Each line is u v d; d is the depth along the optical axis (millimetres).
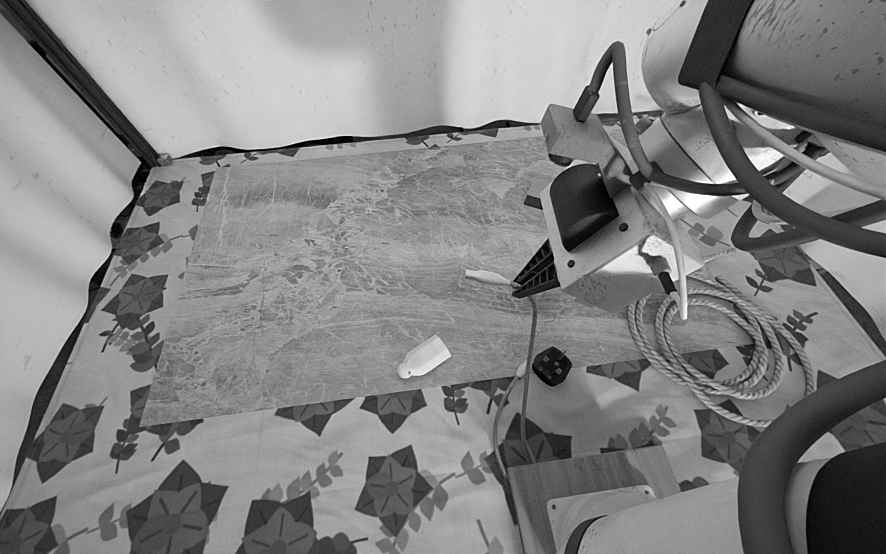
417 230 651
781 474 68
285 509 431
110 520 428
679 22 179
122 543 416
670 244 228
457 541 413
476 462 455
